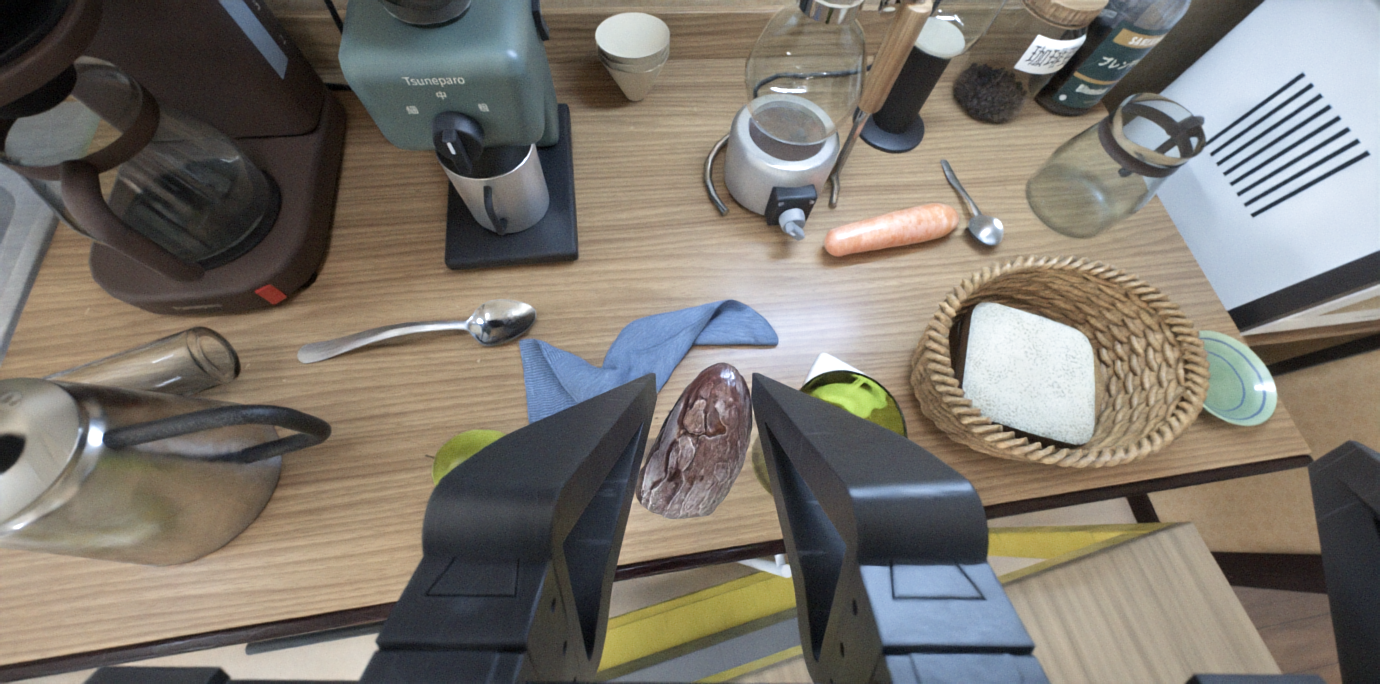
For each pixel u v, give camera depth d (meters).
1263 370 0.480
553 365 0.426
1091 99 0.592
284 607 0.354
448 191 0.476
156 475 0.303
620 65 0.501
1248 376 0.485
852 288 0.497
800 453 0.096
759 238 0.511
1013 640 0.060
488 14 0.311
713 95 0.583
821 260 0.507
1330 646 1.227
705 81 0.591
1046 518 1.288
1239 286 0.601
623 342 0.448
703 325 0.443
